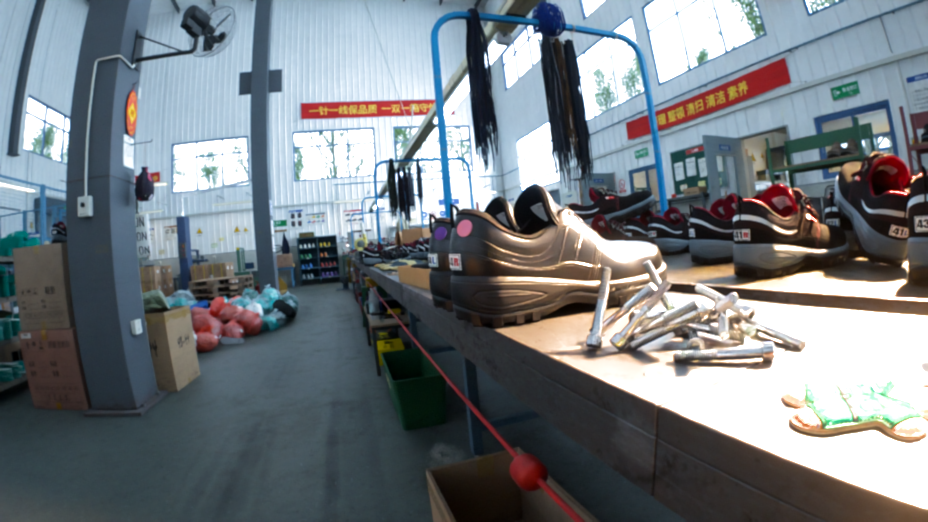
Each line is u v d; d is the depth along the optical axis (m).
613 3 7.268
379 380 2.574
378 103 12.632
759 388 0.185
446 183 1.347
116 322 1.883
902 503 0.067
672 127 6.430
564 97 1.482
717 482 0.151
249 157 11.490
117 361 1.875
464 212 0.449
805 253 0.526
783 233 0.521
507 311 0.431
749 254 0.538
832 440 0.117
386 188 5.719
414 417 1.794
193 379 2.620
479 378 2.475
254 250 11.521
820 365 0.191
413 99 13.009
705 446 0.160
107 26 1.818
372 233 12.607
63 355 1.805
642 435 0.206
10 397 1.782
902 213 0.378
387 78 12.757
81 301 1.810
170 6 10.236
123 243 2.029
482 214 0.440
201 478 1.298
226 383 2.561
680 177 6.383
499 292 0.430
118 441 1.510
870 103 3.131
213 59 11.061
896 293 0.293
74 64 8.213
